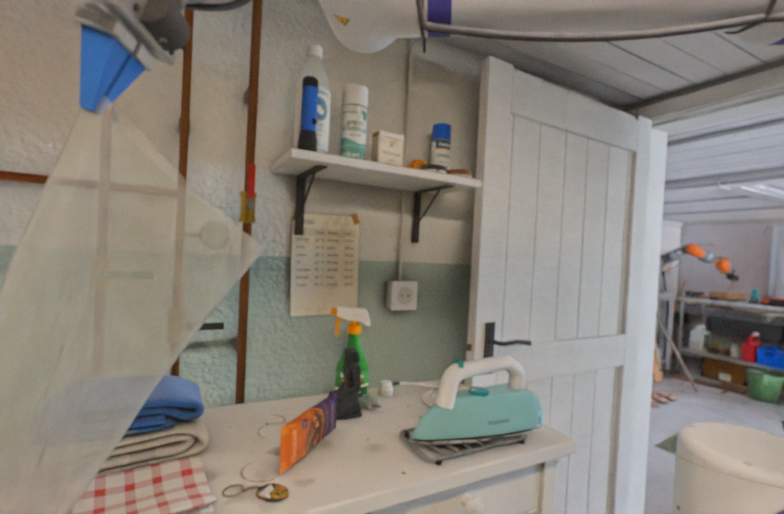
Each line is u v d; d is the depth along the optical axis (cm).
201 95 95.7
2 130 79.6
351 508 59.1
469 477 69.5
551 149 133.4
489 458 73.4
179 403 67.3
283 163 92.6
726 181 286.3
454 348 134.4
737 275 485.5
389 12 45.6
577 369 142.8
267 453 71.2
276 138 104.3
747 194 336.8
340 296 114.0
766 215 478.9
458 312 134.6
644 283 172.5
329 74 110.3
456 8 44.6
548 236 134.4
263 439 76.4
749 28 44.0
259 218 103.4
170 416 68.5
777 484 40.9
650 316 175.7
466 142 133.4
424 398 101.3
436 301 130.3
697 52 126.6
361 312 99.3
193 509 54.0
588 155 143.5
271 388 106.4
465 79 132.2
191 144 95.1
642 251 161.0
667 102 156.3
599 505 156.2
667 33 42.6
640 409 175.0
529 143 128.1
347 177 106.3
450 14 45.2
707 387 429.5
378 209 119.2
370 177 104.6
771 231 499.2
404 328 125.2
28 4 80.7
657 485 231.6
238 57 99.3
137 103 89.8
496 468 72.5
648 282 173.9
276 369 107.0
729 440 48.7
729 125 188.9
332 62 110.6
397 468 68.5
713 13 42.8
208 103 96.5
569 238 140.0
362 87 100.6
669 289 578.3
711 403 378.9
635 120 154.8
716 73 139.6
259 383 105.0
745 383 438.5
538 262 132.4
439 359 131.7
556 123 131.8
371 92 116.7
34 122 81.8
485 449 76.9
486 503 76.4
